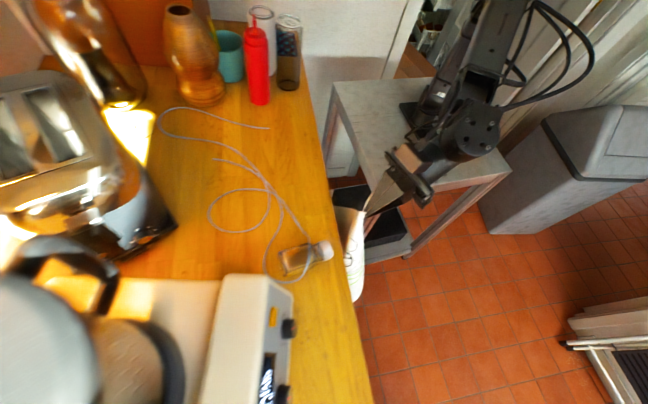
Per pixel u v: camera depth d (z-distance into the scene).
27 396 0.154
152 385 0.268
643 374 1.168
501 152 1.877
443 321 1.425
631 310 1.274
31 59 0.654
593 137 1.160
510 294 1.562
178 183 0.574
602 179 1.221
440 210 1.776
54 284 0.368
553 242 1.793
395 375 1.267
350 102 0.892
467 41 0.597
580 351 1.465
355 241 0.528
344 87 0.924
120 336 0.248
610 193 1.356
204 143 0.635
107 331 0.233
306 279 0.518
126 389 0.223
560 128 1.295
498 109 0.370
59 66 0.677
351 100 0.897
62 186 0.338
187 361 0.349
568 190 1.297
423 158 0.388
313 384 0.438
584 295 1.635
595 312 1.458
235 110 0.700
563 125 1.282
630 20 1.155
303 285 0.512
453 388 1.279
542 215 1.528
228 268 0.505
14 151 0.403
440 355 1.341
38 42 0.660
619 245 1.867
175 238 0.517
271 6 0.877
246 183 0.600
